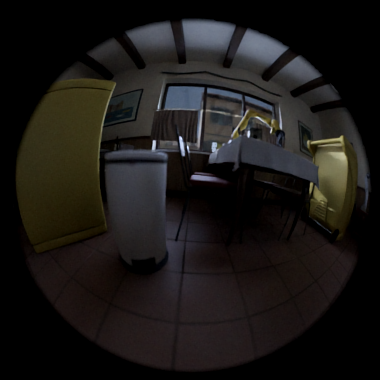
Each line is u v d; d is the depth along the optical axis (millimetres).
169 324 220
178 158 1741
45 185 258
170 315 266
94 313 132
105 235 691
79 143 424
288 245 697
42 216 237
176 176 1821
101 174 1189
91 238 603
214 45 527
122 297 292
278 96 1206
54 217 336
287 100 1218
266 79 1055
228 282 455
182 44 512
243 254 672
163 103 1593
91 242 565
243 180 615
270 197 1880
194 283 454
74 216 485
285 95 1176
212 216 1271
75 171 455
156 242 513
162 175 472
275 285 367
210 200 1782
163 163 461
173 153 1720
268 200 1882
